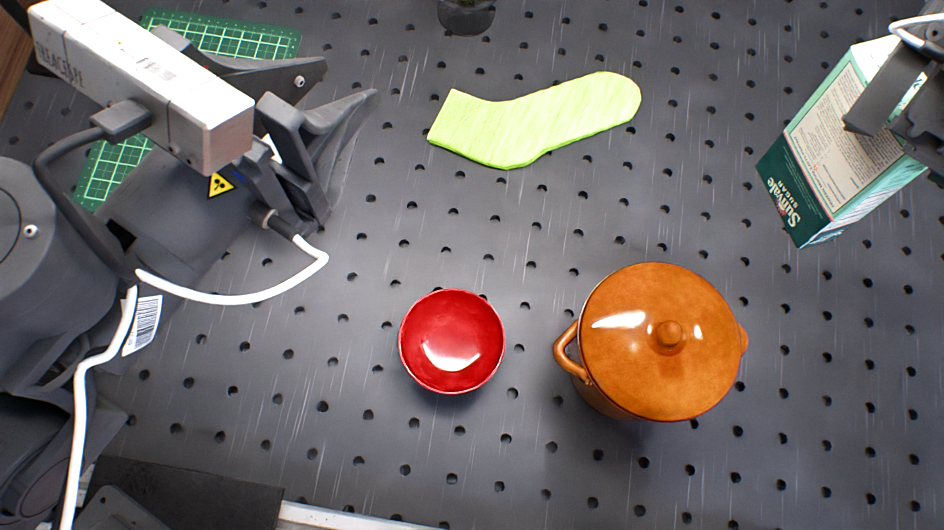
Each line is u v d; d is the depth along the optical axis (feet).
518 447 2.379
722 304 2.086
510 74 2.853
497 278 2.570
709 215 2.684
